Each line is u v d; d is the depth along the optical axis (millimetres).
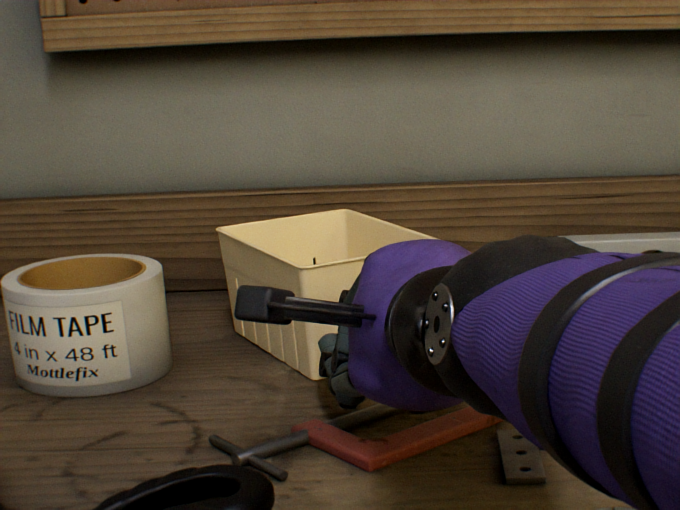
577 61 855
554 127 871
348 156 879
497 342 329
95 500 533
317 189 868
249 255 723
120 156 879
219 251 881
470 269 381
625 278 286
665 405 227
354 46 852
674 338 234
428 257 510
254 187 887
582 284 294
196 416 636
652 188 864
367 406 643
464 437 594
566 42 851
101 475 561
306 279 659
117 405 656
